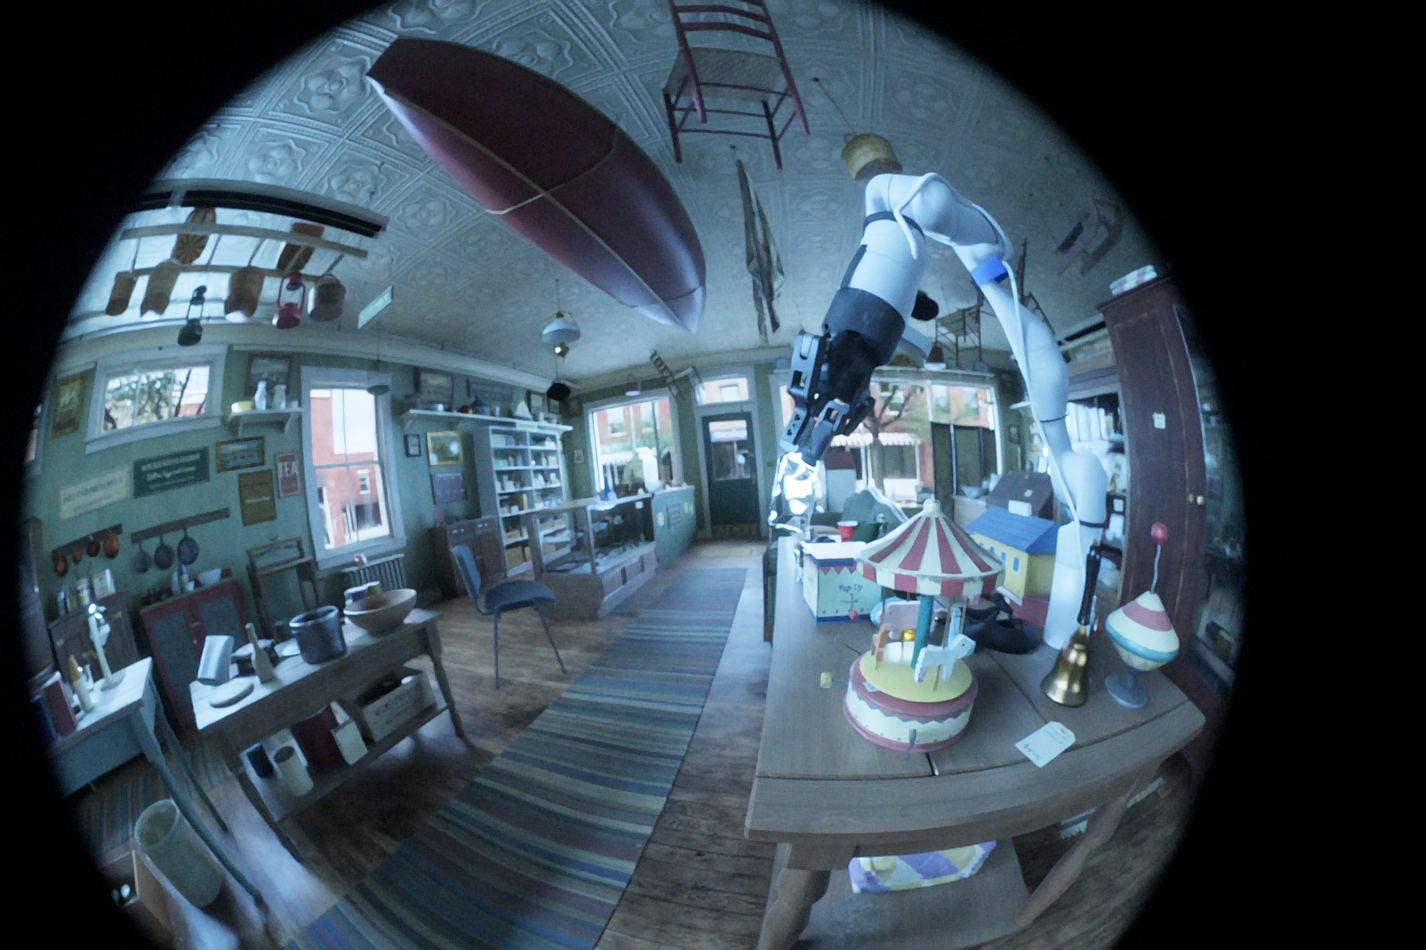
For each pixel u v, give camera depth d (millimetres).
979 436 3101
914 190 156
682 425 6170
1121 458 812
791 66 458
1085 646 228
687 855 911
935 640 510
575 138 777
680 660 2206
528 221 1261
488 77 393
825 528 2791
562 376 6073
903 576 286
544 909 735
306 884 608
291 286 966
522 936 639
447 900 723
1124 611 189
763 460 5819
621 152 937
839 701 423
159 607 1094
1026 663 357
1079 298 1105
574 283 2955
